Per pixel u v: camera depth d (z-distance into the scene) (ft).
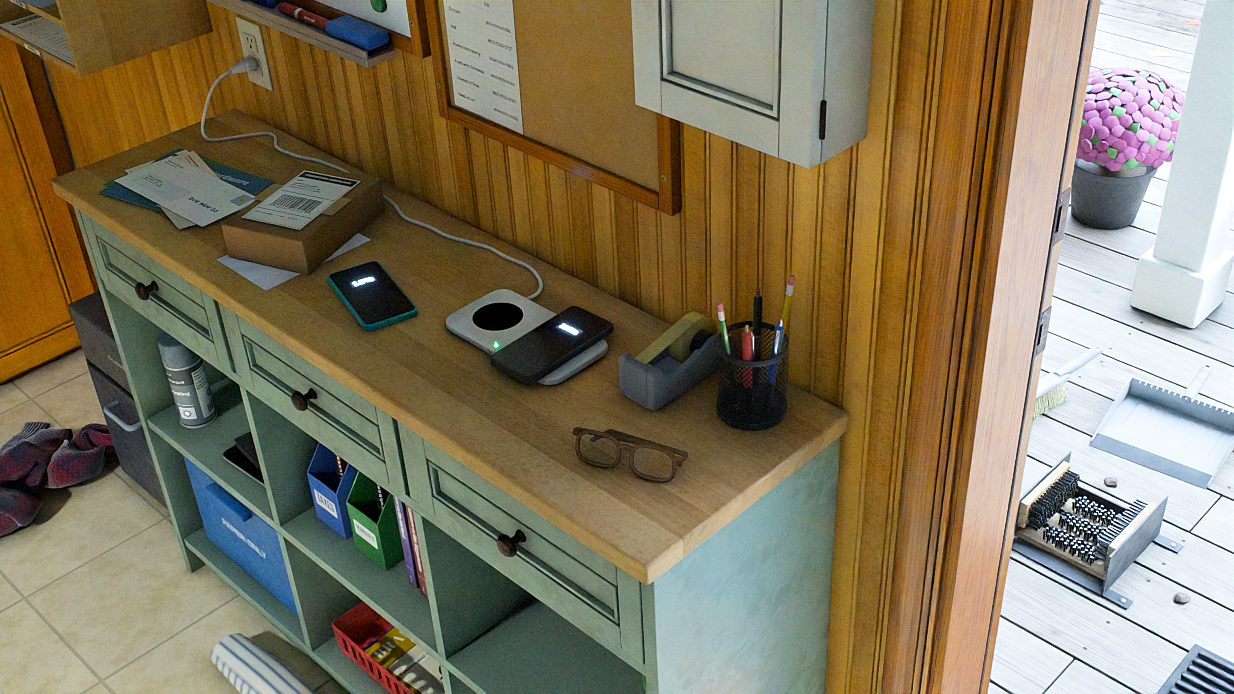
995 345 4.686
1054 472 8.585
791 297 4.922
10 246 10.023
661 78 4.695
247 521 7.740
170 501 8.294
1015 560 8.417
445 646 6.249
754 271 5.254
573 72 5.441
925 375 4.810
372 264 6.131
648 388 5.139
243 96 7.680
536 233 6.200
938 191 4.405
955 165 4.325
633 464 4.877
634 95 5.239
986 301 4.551
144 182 6.934
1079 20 4.200
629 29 5.095
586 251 5.984
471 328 5.655
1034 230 4.556
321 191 6.395
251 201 6.711
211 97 7.977
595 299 5.867
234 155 7.183
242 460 7.532
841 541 5.607
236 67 7.275
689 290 5.591
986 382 4.752
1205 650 7.719
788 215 4.987
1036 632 7.907
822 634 5.797
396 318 5.769
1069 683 7.587
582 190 5.809
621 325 5.692
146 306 7.037
